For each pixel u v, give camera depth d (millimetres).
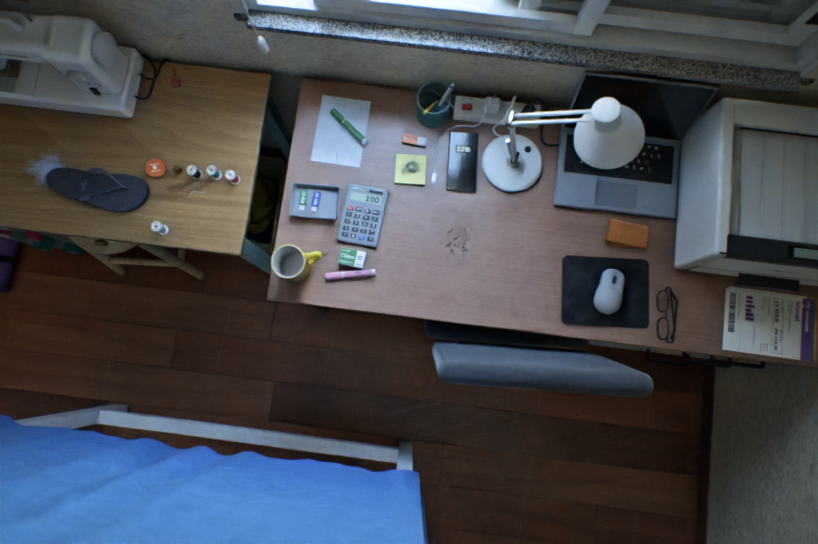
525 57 1334
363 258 1496
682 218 1490
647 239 1522
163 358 2226
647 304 1493
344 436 2181
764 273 1427
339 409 2196
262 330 2240
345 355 2224
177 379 2215
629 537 2125
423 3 1274
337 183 1548
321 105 1579
